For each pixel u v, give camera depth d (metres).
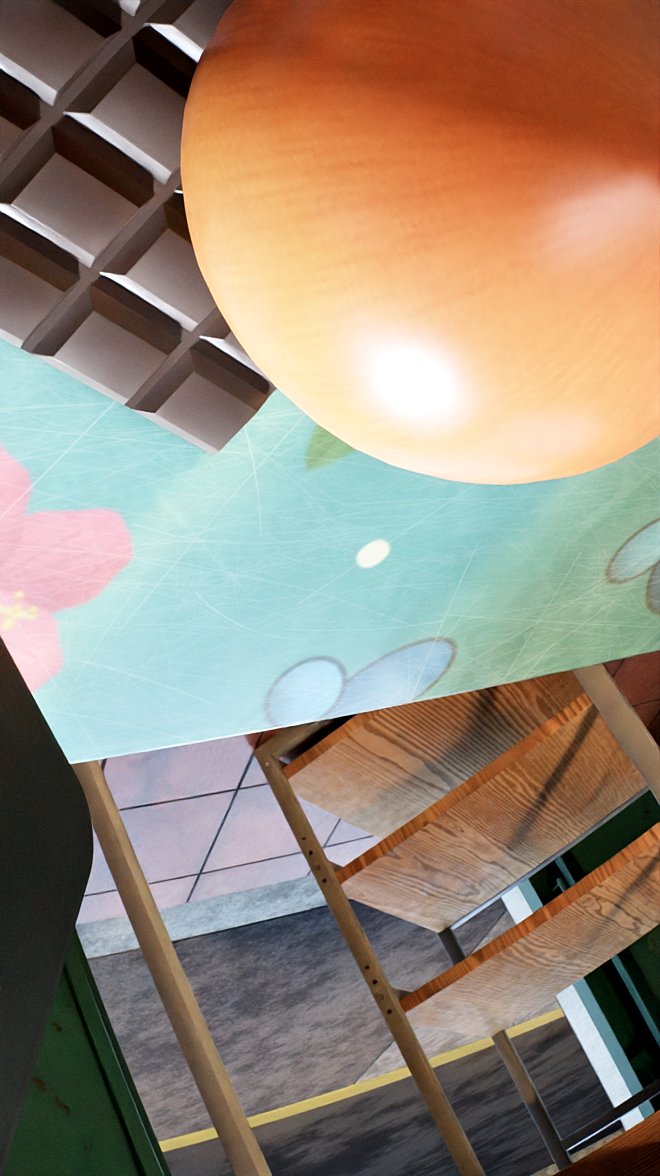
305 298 0.123
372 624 0.289
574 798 1.742
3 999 0.066
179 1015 1.034
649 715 2.272
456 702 1.772
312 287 0.121
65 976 1.830
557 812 1.755
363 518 0.258
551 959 1.587
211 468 0.231
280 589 0.266
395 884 1.705
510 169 0.106
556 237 0.108
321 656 0.291
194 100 0.131
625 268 0.109
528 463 0.132
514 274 0.111
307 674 0.294
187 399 0.208
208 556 0.249
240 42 0.121
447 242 0.111
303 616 0.276
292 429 0.231
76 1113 1.640
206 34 0.158
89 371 0.196
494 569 0.292
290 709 0.303
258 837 1.990
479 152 0.106
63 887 0.077
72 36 0.151
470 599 0.297
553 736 1.546
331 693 0.304
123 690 0.271
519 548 0.289
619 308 0.112
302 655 0.287
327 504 0.251
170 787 1.770
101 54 0.158
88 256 0.181
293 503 0.247
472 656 0.318
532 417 0.123
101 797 1.189
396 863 1.648
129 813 1.782
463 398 0.122
